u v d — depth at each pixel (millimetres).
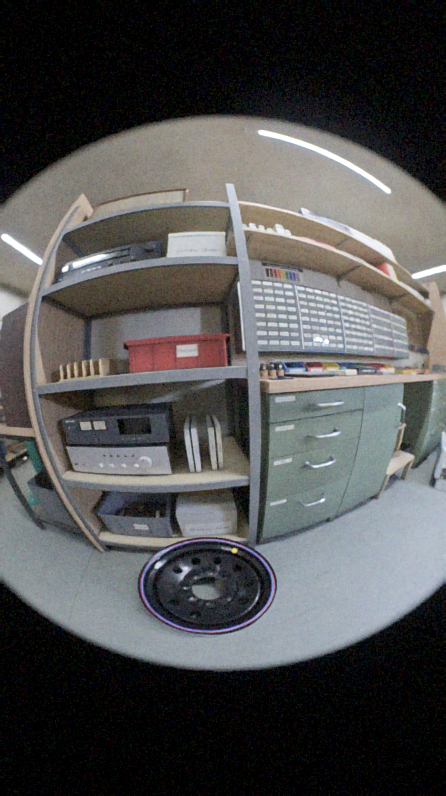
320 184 494
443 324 855
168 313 850
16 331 357
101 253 424
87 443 536
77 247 468
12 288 1021
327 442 603
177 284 620
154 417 575
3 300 937
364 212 646
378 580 202
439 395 810
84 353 782
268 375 689
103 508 630
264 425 593
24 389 400
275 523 631
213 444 614
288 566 491
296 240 627
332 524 702
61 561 318
